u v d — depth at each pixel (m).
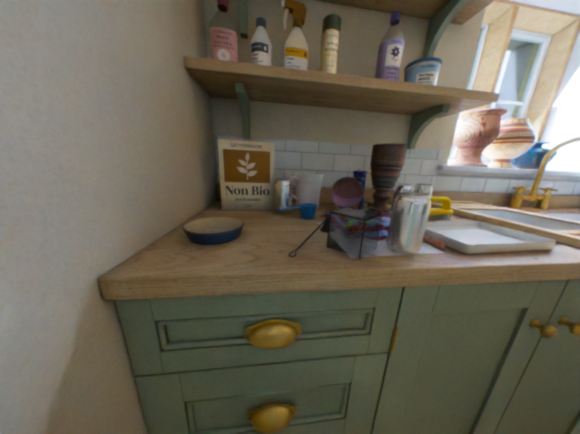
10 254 0.180
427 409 0.491
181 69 0.517
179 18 0.503
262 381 0.379
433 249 0.415
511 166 1.085
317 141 0.859
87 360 0.257
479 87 1.236
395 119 0.878
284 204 0.661
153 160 0.397
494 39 1.160
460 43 0.827
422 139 0.920
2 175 0.174
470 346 0.445
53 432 0.217
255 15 0.709
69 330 0.233
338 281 0.320
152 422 0.371
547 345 0.470
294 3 0.610
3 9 0.174
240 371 0.365
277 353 0.365
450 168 0.943
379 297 0.360
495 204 1.052
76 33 0.239
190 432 0.400
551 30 1.209
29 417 0.195
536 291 0.412
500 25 1.134
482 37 1.198
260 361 0.364
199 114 0.649
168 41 0.451
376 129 0.879
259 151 0.663
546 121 1.306
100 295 0.276
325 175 0.898
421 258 0.372
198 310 0.317
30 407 0.196
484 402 0.509
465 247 0.398
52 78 0.213
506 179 1.033
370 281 0.329
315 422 0.436
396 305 0.371
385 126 0.881
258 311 0.333
